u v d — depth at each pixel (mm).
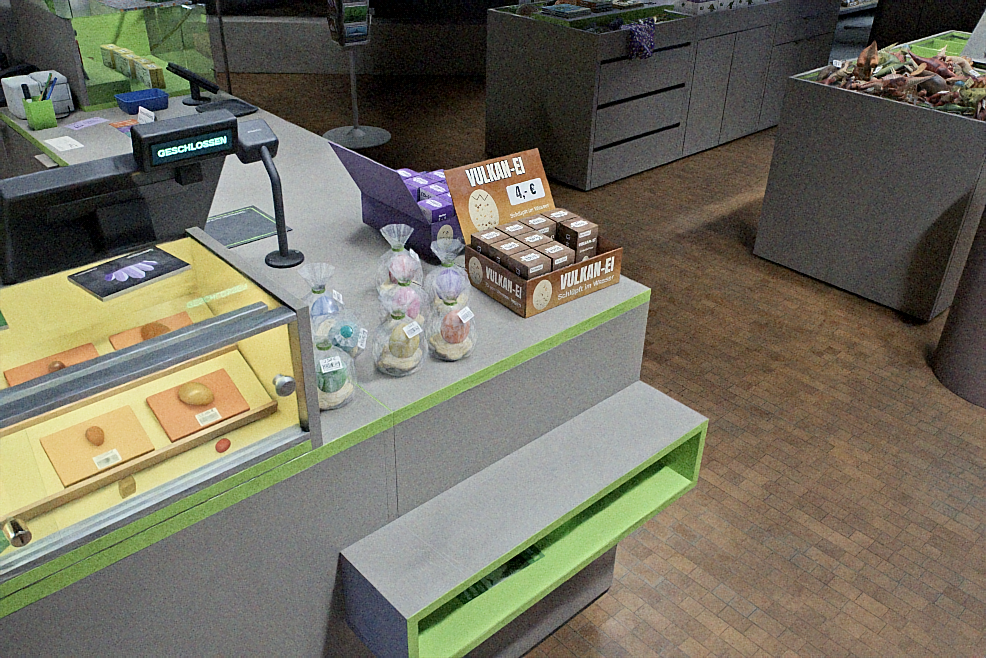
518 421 1731
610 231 4484
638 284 1894
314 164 2506
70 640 1192
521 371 1670
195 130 1398
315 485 1403
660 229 4522
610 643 2215
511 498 1641
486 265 1801
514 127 5199
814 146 3811
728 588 2386
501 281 1775
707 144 5606
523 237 1820
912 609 2337
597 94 4658
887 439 2994
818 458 2893
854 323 3700
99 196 1390
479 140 5728
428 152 5493
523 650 2149
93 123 2781
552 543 1776
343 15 5189
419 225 1972
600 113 4738
